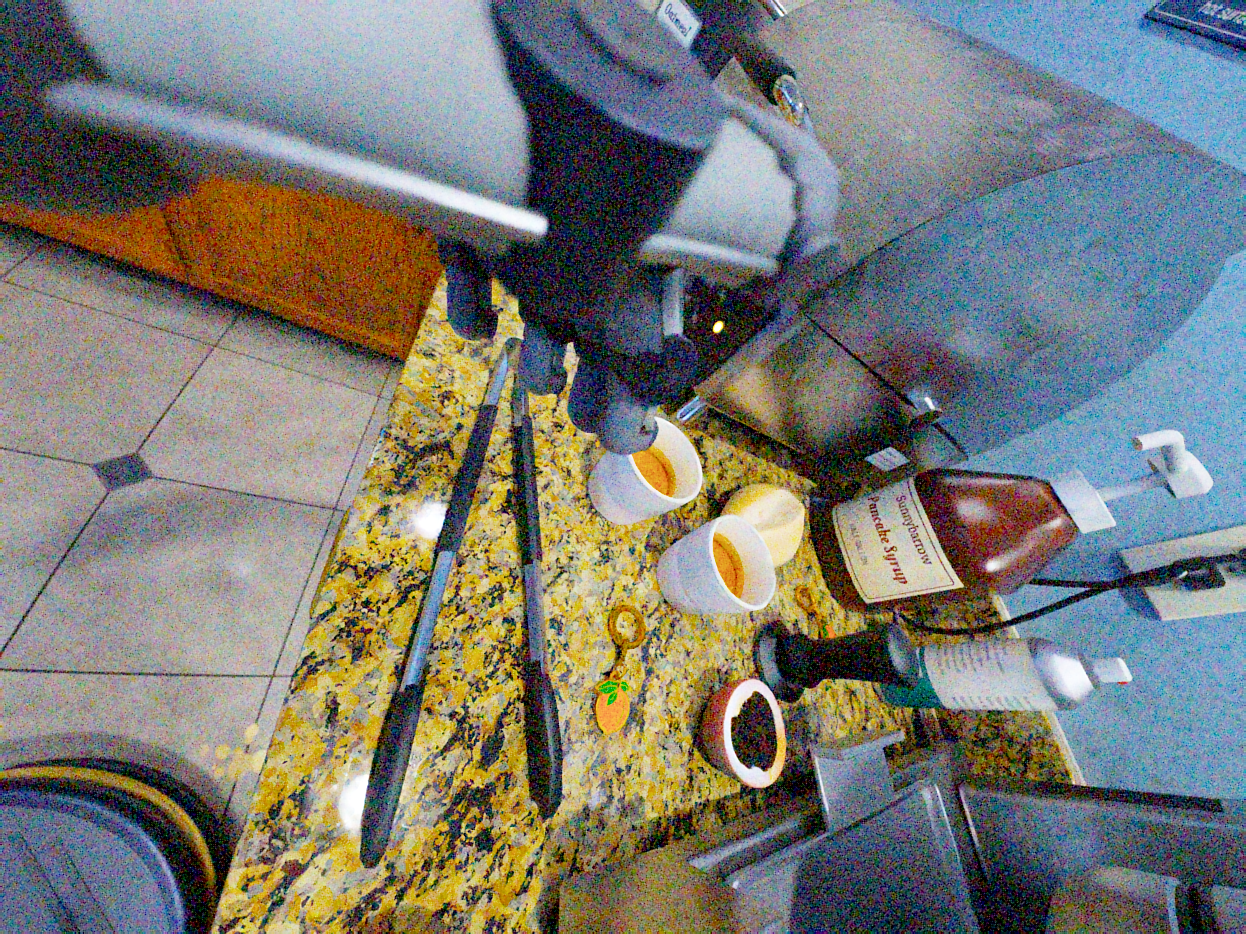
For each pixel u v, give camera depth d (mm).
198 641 694
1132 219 174
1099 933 118
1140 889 129
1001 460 435
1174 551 307
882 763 243
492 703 172
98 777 469
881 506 360
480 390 244
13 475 635
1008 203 170
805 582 370
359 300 894
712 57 473
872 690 358
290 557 832
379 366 1152
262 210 705
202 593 725
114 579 662
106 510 691
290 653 764
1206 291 217
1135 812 223
